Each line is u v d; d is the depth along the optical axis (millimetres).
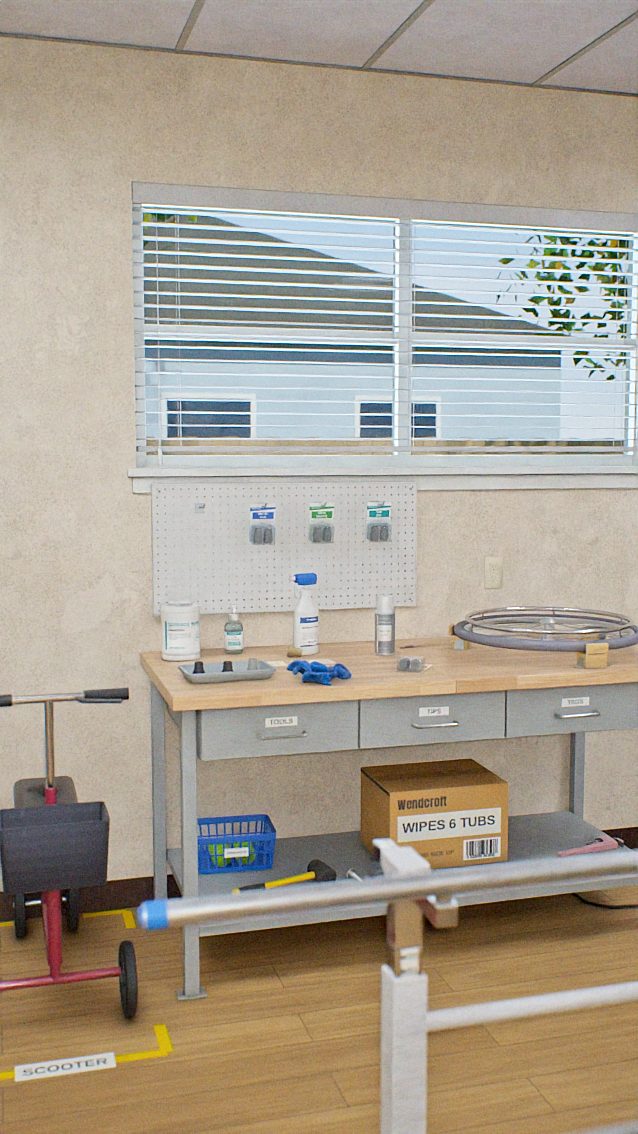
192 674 3153
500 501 3997
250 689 3097
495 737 3308
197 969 3142
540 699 3336
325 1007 3088
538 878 1821
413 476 3886
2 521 3541
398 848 2008
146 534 3667
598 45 3502
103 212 3535
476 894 3361
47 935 2971
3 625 3572
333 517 3769
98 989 3192
